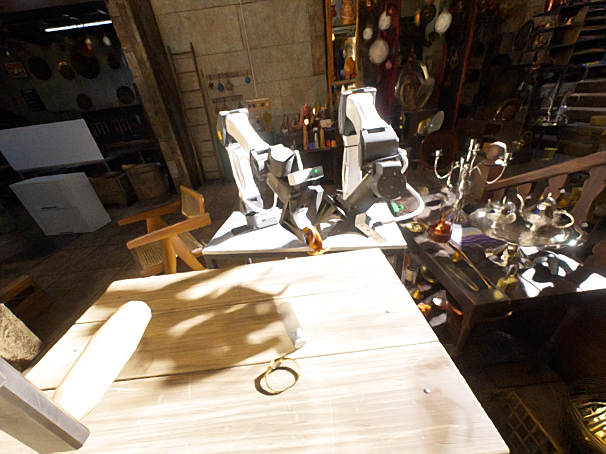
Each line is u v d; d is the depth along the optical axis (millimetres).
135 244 1428
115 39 5207
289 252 854
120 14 3187
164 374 471
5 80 5450
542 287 846
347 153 763
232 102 4448
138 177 3851
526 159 3744
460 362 1100
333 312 554
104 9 3918
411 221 1357
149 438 378
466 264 994
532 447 942
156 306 640
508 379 1160
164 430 385
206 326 561
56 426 128
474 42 4773
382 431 352
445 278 1022
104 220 3553
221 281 701
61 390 145
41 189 3086
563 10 3460
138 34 3304
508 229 920
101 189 3961
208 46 4035
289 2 3823
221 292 659
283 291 634
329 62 4249
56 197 3134
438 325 1279
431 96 5372
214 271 748
